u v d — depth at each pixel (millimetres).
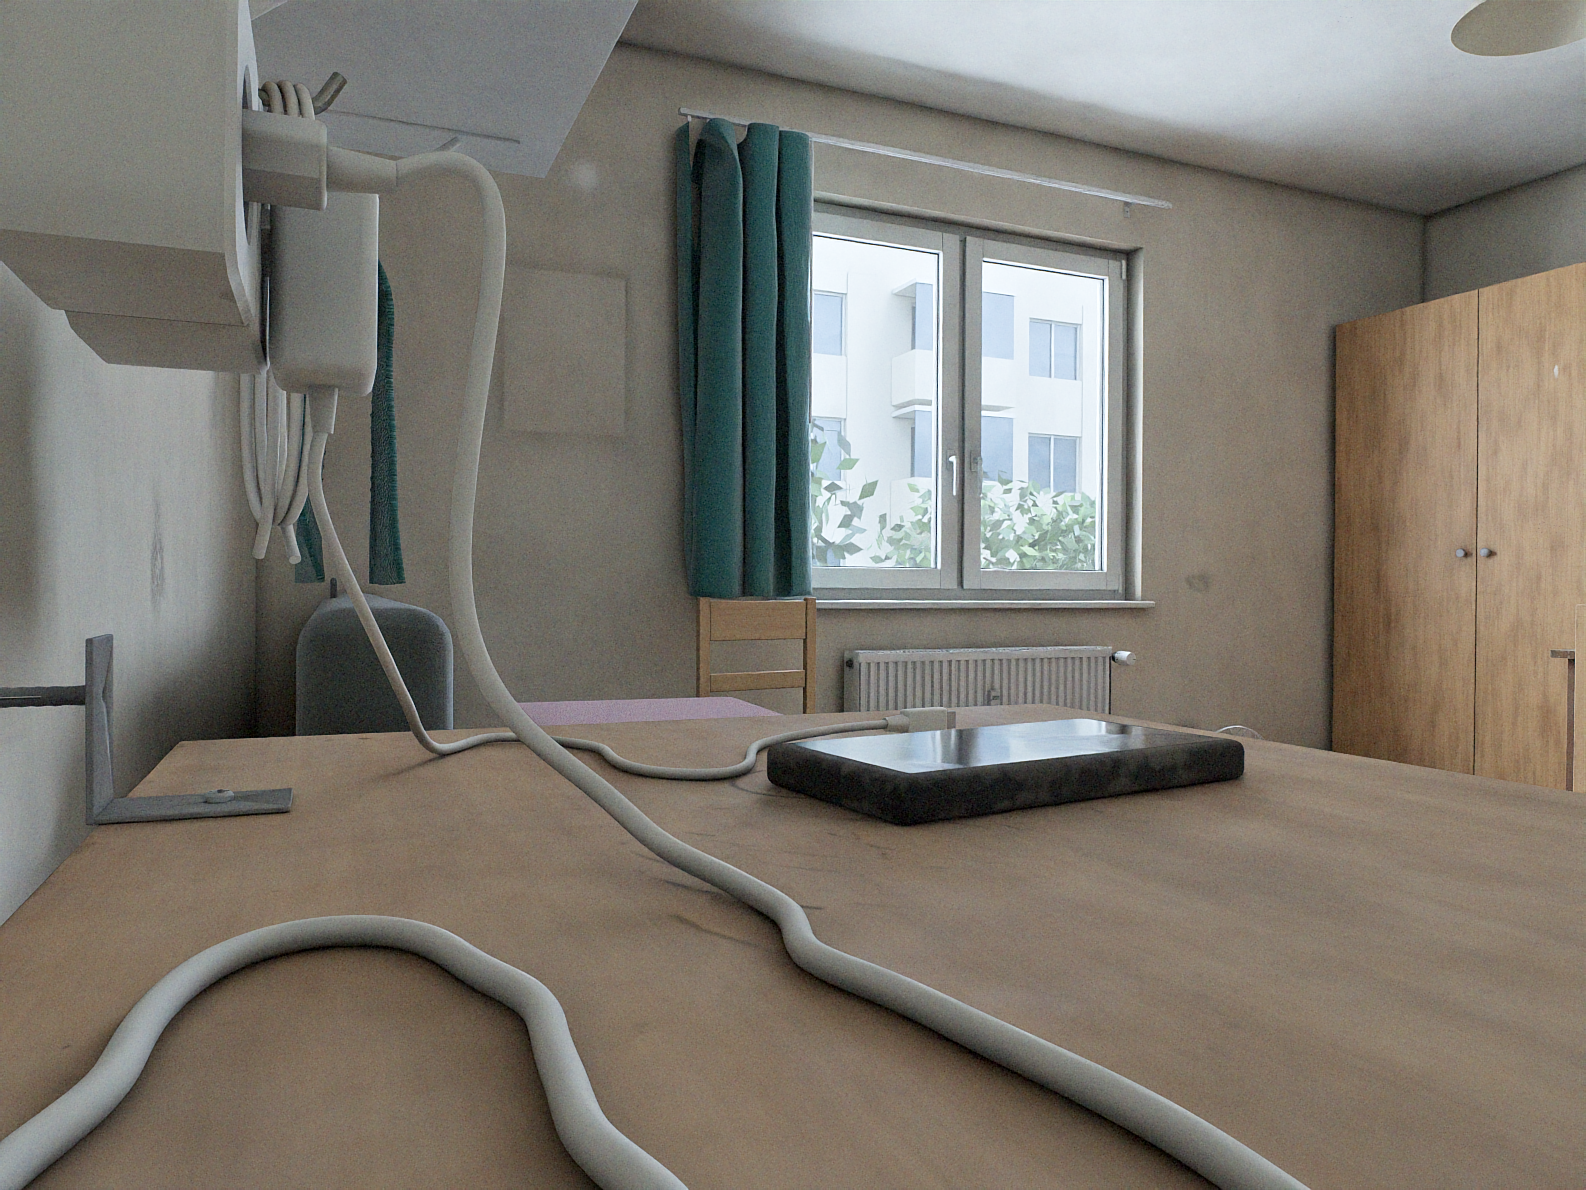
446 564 2999
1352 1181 121
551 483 3113
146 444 1154
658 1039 159
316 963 189
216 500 1849
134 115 214
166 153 217
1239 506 4179
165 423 1283
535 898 230
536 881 243
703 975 185
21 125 207
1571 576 3493
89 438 883
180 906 221
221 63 220
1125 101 3546
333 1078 145
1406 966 191
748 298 3161
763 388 3155
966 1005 158
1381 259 4491
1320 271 4347
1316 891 239
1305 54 3213
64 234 212
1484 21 2181
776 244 3171
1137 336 4007
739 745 455
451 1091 142
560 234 3117
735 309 3078
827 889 239
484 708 3043
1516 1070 149
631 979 183
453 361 3001
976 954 197
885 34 3129
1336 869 258
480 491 3034
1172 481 4043
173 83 217
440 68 891
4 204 207
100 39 212
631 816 251
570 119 989
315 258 306
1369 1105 139
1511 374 3676
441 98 947
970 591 3788
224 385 1969
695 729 505
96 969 184
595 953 196
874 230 3598
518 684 3081
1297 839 289
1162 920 218
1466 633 3824
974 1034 152
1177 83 3413
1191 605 4085
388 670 358
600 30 829
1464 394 3832
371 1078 145
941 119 3626
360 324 311
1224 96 3499
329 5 793
